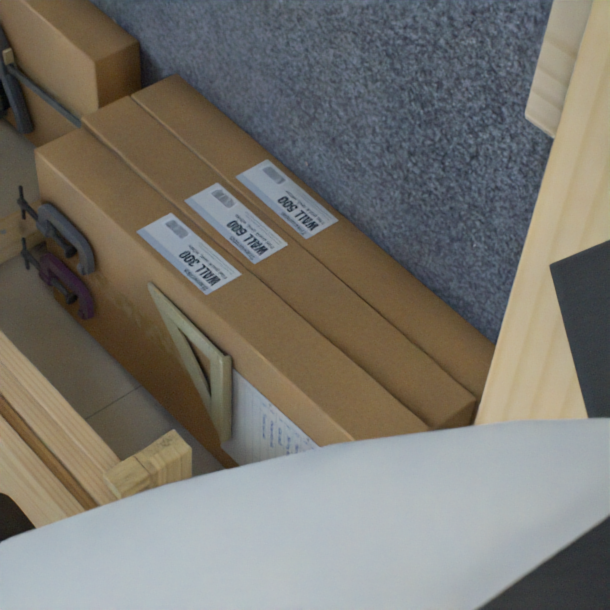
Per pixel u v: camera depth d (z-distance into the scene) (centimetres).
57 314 229.2
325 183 195.3
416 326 182.7
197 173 199.4
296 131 194.7
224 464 203.4
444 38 160.2
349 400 171.8
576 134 41.7
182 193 196.4
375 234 191.5
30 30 226.4
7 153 254.7
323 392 172.6
